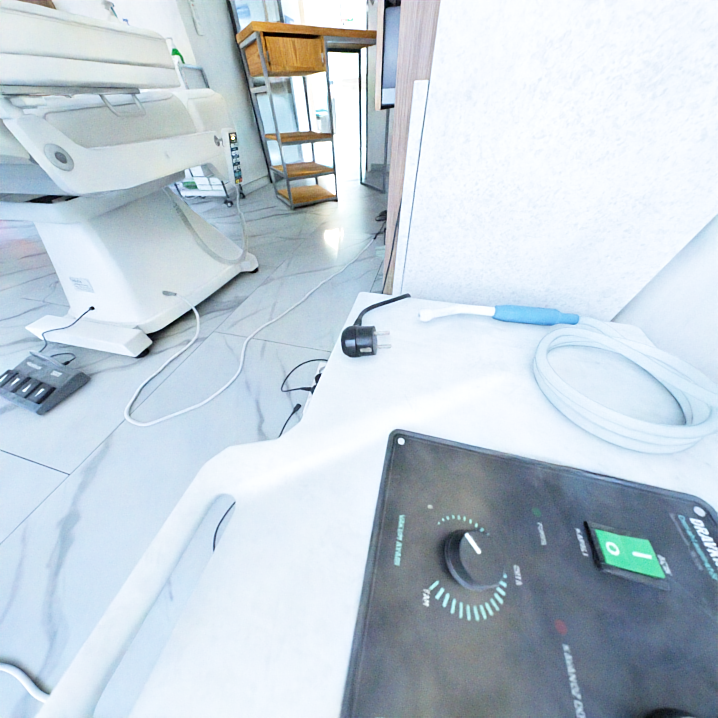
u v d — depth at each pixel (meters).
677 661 0.129
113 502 0.578
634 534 0.163
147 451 0.662
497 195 0.347
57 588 0.476
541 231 0.365
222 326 1.028
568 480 0.190
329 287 1.224
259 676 0.130
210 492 0.192
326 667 0.131
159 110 0.758
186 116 0.840
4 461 0.652
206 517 0.552
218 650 0.136
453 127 0.308
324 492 0.190
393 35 0.623
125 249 0.859
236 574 0.158
